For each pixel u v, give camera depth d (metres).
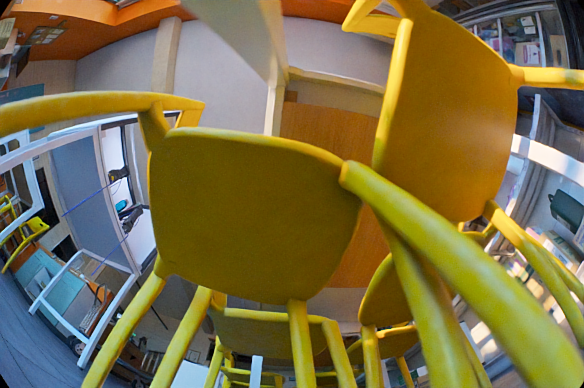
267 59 0.189
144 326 4.564
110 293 1.705
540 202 0.589
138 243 1.390
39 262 1.010
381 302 0.430
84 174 0.742
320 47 2.225
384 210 0.177
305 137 0.475
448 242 0.101
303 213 0.310
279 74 0.278
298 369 0.271
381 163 0.272
